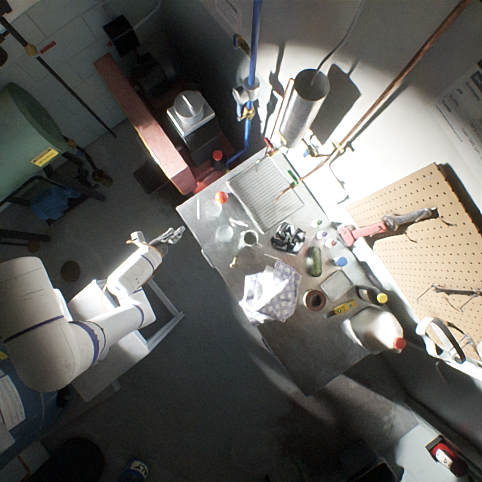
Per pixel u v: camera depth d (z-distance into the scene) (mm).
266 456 2171
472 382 1085
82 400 2098
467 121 451
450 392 1364
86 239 2257
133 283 1030
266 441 2178
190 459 2171
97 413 2190
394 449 2112
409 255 859
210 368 2207
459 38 372
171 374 2205
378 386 2195
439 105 484
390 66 531
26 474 1824
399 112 588
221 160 1602
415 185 650
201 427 2184
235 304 2230
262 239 1352
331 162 1004
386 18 464
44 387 546
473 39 351
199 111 1201
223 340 2217
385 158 729
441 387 1445
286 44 789
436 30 377
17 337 534
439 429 1733
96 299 1315
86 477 1861
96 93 1863
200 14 1161
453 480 1533
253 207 1340
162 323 2224
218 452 2174
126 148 2291
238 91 973
